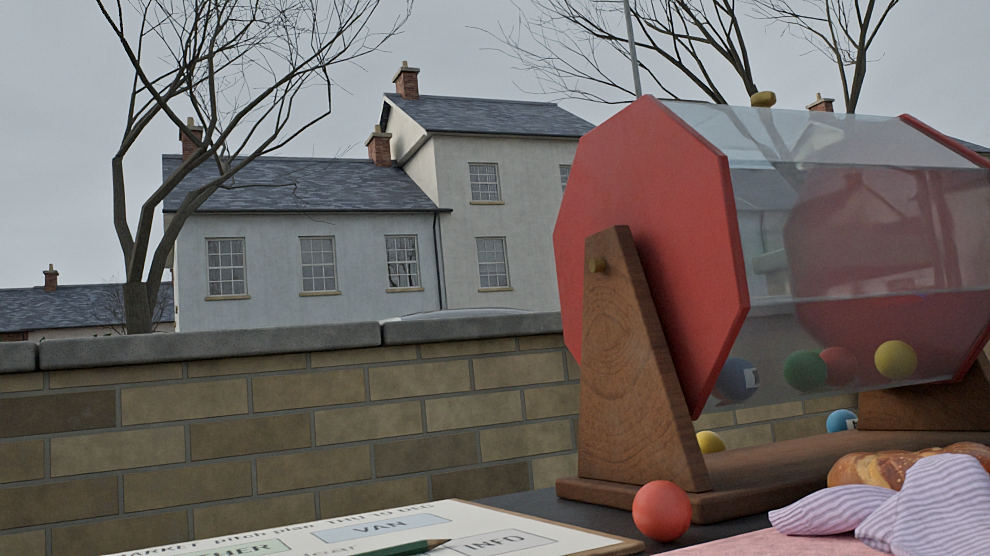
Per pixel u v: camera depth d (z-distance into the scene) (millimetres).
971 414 730
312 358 1512
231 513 1401
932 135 739
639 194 650
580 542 483
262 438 1447
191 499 1379
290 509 1442
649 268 640
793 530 441
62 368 1319
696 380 587
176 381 1407
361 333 1533
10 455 1281
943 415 757
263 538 617
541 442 1671
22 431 1295
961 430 740
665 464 582
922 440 706
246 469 1425
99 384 1355
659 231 626
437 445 1578
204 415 1414
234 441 1426
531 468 1650
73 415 1330
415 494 1541
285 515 1437
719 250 559
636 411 616
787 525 442
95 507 1317
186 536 1364
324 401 1505
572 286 760
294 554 538
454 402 1610
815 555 398
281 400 1474
